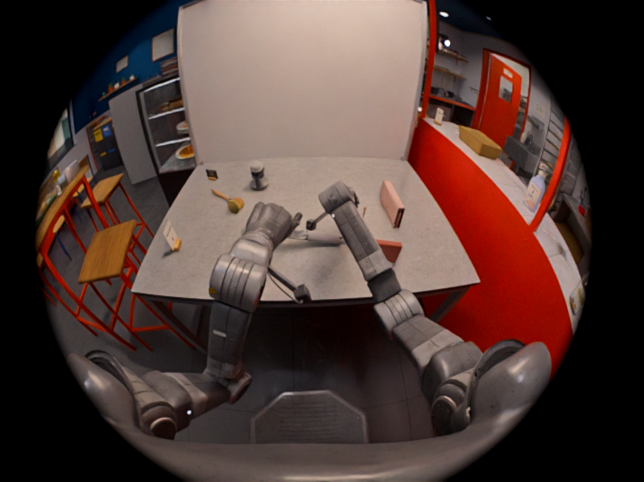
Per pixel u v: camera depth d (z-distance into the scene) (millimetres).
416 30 702
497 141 2925
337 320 1330
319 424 717
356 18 693
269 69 886
